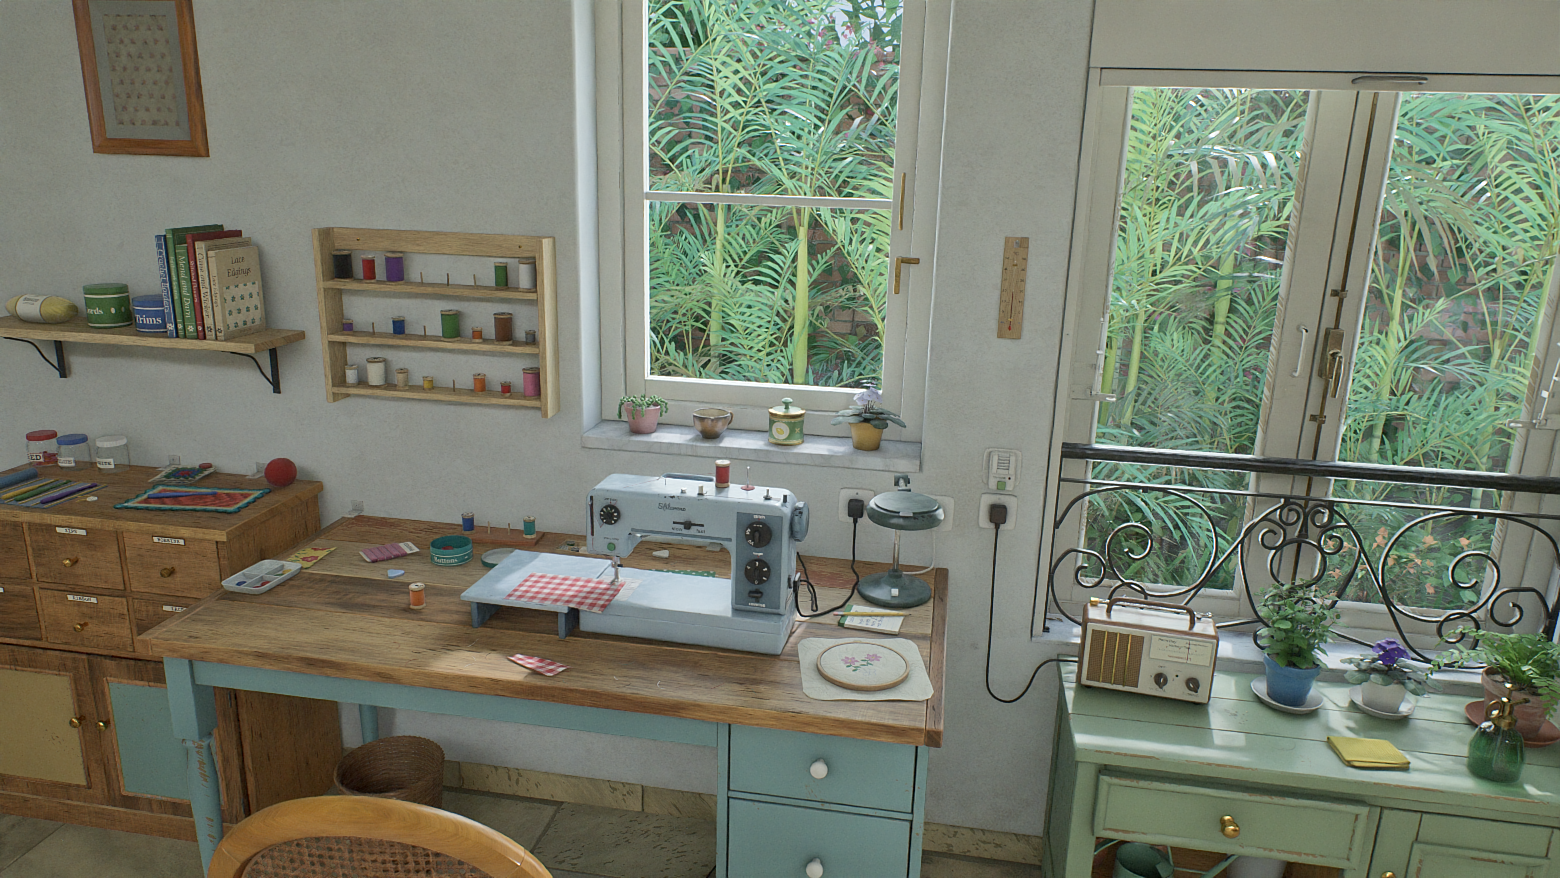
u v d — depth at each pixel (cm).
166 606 233.3
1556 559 218.9
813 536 242.1
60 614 239.1
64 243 255.9
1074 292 217.9
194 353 257.6
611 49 234.3
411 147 234.5
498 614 206.5
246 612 204.1
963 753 249.9
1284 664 212.3
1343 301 221.0
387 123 234.1
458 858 116.1
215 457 264.3
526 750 271.0
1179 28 201.4
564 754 269.3
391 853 235.0
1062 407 224.5
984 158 214.3
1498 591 223.4
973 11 207.5
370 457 256.7
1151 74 204.8
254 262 240.7
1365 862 197.5
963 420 229.1
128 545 230.9
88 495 243.3
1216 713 213.1
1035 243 216.9
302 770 261.0
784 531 188.2
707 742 182.4
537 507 252.4
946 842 255.4
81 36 239.2
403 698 191.0
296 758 258.1
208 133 242.0
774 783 182.0
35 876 238.7
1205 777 198.6
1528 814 189.8
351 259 240.3
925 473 233.6
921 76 226.8
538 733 269.0
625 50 235.9
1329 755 199.1
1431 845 193.9
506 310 240.7
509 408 246.9
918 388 242.2
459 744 274.1
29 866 241.9
